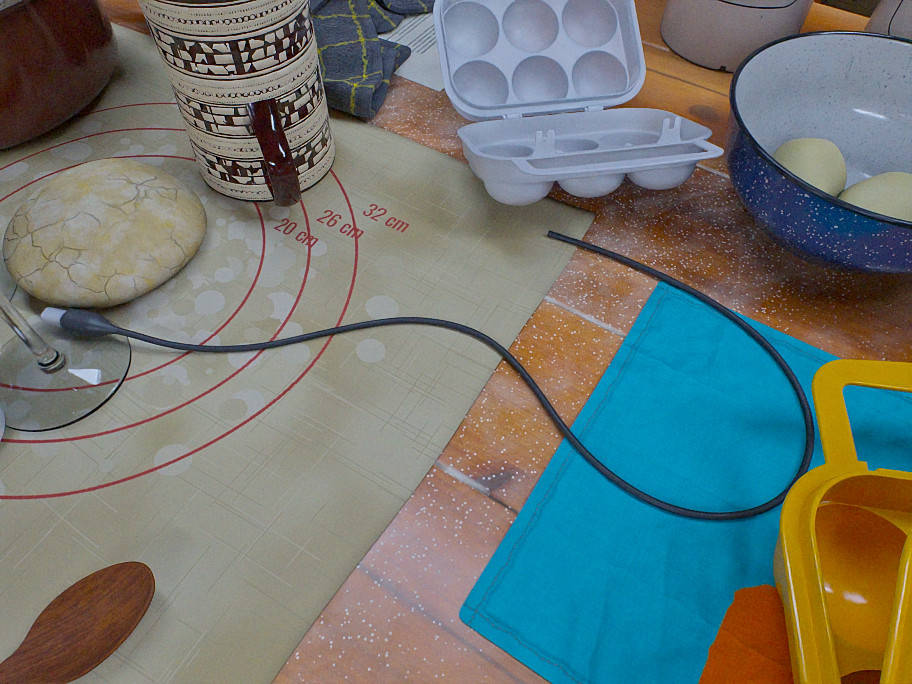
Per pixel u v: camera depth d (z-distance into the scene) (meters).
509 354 0.366
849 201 0.398
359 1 0.539
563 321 0.387
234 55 0.356
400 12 0.569
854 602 0.290
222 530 0.311
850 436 0.279
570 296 0.397
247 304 0.389
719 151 0.359
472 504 0.320
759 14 0.495
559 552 0.306
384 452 0.335
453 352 0.371
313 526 0.312
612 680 0.275
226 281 0.400
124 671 0.275
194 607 0.290
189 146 0.474
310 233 0.423
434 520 0.315
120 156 0.465
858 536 0.294
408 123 0.493
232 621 0.287
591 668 0.278
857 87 0.445
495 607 0.291
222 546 0.306
